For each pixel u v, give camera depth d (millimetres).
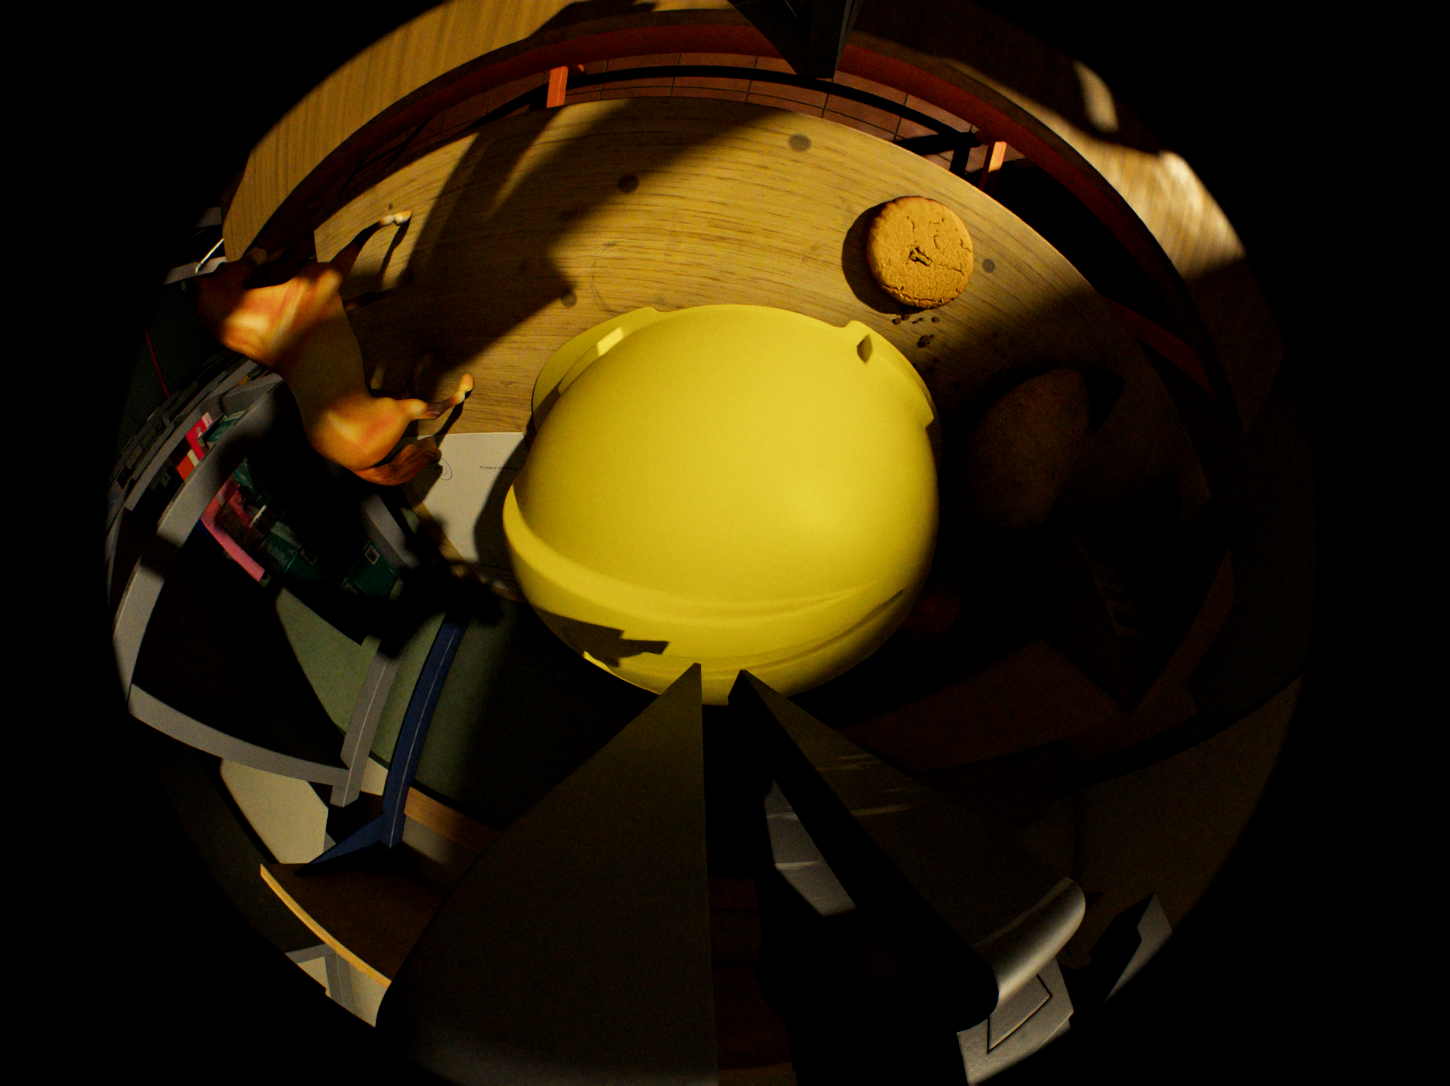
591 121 71
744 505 87
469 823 274
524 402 219
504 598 520
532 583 116
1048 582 202
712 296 156
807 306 154
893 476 98
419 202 85
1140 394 107
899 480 99
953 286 116
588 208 115
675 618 93
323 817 166
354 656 367
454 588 506
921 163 73
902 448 104
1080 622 159
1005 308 120
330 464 230
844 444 92
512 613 507
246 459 123
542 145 78
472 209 102
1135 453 144
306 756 158
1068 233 338
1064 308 100
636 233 128
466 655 442
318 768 166
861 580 96
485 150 71
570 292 155
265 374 261
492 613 498
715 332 111
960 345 148
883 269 121
